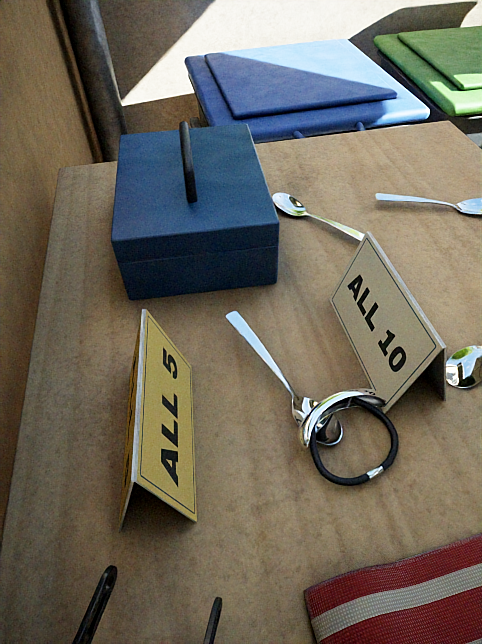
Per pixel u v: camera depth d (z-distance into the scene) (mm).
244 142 499
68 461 335
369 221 520
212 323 422
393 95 854
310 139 655
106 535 300
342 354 394
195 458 334
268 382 377
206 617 267
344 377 378
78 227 529
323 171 596
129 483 254
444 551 282
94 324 426
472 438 338
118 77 1107
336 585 260
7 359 417
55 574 285
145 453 264
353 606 251
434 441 337
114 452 339
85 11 872
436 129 664
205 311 433
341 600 254
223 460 332
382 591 258
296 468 326
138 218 410
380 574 266
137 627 265
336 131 822
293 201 543
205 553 290
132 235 393
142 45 1067
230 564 286
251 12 1060
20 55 618
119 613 270
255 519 304
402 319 338
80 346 409
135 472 249
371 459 329
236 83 903
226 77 926
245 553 290
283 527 300
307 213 524
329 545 291
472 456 329
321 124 807
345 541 293
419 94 944
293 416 348
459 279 452
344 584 259
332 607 254
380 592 257
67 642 261
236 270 434
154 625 265
